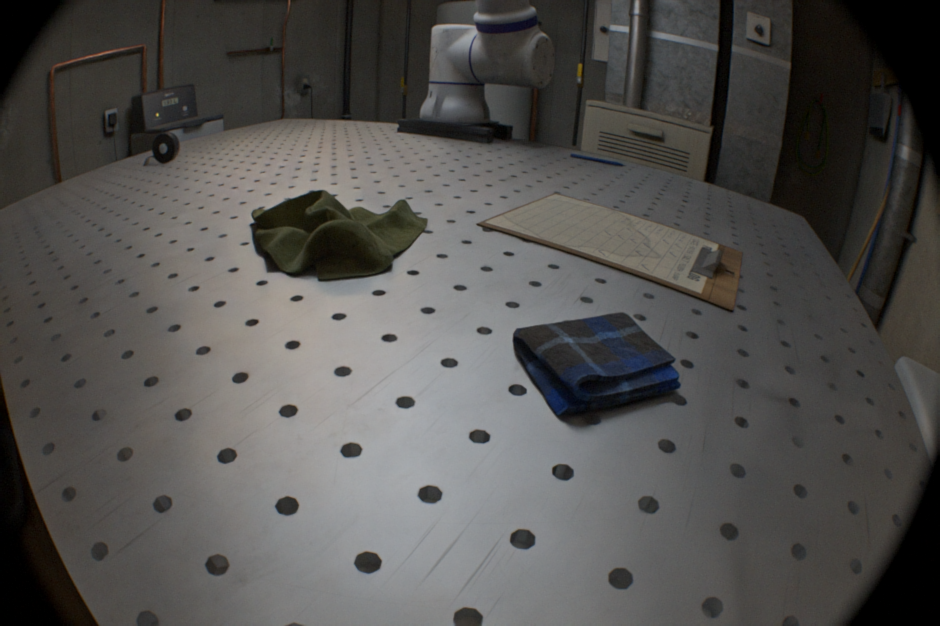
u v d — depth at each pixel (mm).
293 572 167
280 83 2399
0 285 372
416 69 2871
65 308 337
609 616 153
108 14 1268
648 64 1593
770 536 177
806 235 727
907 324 901
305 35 2379
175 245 477
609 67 1696
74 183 901
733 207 817
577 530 196
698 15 1355
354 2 2560
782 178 1884
